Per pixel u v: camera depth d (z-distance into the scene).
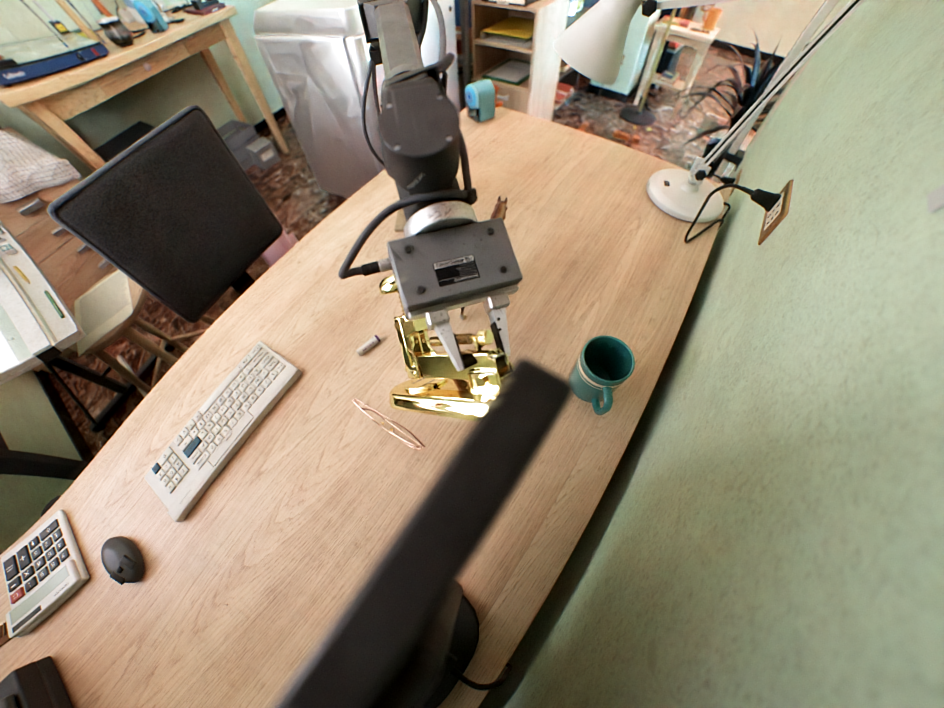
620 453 0.518
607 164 0.828
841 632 0.119
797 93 0.690
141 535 0.486
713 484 0.292
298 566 0.467
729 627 0.176
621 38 0.495
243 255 0.924
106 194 0.576
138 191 0.626
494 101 0.895
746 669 0.148
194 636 0.422
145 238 0.680
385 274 0.695
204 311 0.899
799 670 0.125
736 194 0.866
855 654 0.111
